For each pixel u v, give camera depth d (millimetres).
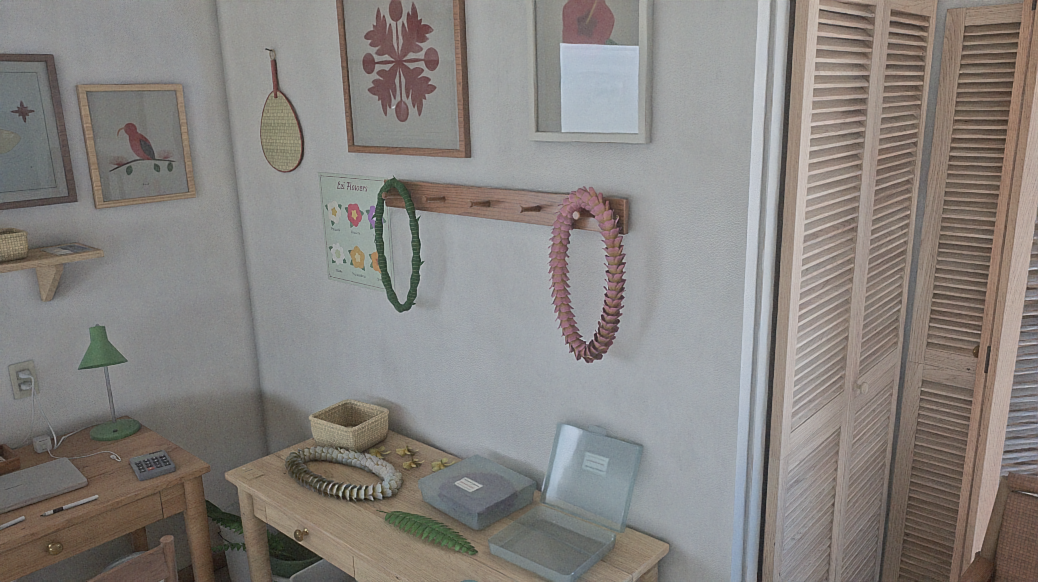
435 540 1873
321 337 2741
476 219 2102
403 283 2370
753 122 1534
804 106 1590
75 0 2425
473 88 2012
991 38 2183
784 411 1755
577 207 1762
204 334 2907
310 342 2797
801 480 1917
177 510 2313
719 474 1750
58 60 2415
